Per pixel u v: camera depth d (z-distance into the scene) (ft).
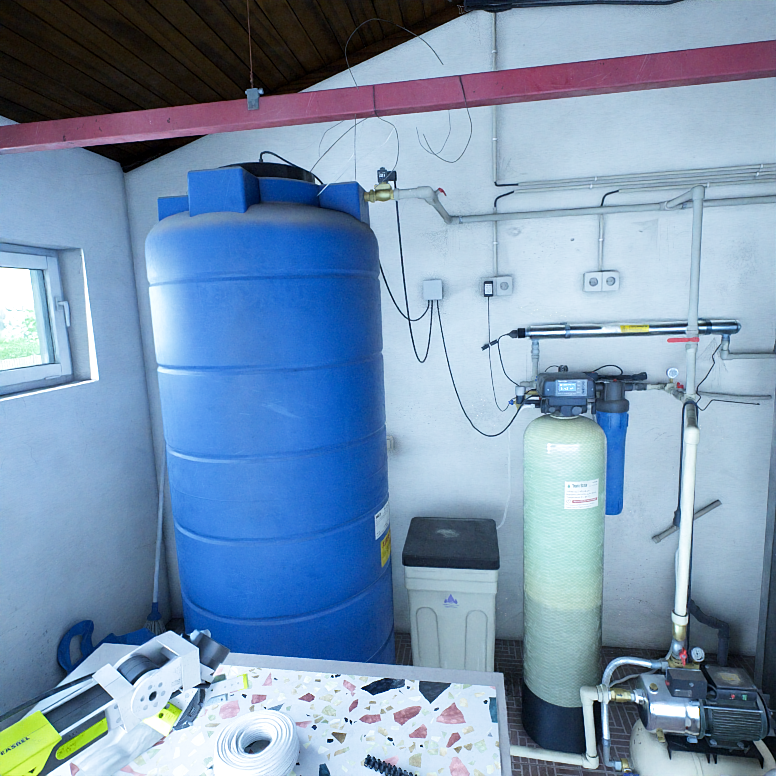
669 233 7.531
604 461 6.212
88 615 7.788
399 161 7.982
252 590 5.299
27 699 6.709
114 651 4.755
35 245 7.287
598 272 7.618
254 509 5.164
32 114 6.629
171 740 3.727
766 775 4.766
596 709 6.632
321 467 5.281
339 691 4.138
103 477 8.146
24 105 6.406
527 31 7.425
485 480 8.537
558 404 6.217
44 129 5.297
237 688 2.657
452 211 7.969
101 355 8.142
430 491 8.719
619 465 7.656
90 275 7.932
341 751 3.578
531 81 4.506
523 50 7.471
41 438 6.987
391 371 8.510
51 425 7.156
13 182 6.616
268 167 5.395
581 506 6.114
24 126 5.327
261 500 5.149
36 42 5.487
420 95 4.669
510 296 8.025
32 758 1.822
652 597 8.390
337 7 6.629
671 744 5.408
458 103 4.657
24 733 1.922
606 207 7.425
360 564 5.725
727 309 7.562
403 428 8.626
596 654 6.519
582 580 6.259
